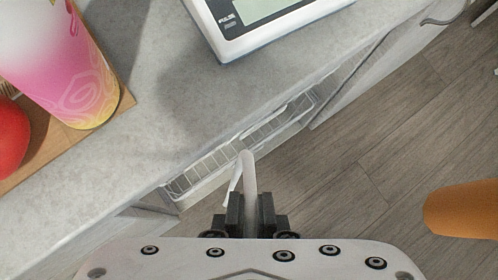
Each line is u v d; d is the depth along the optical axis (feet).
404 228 3.868
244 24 0.891
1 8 0.393
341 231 3.807
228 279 0.302
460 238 3.890
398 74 4.307
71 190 0.876
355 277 0.307
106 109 0.841
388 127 4.131
